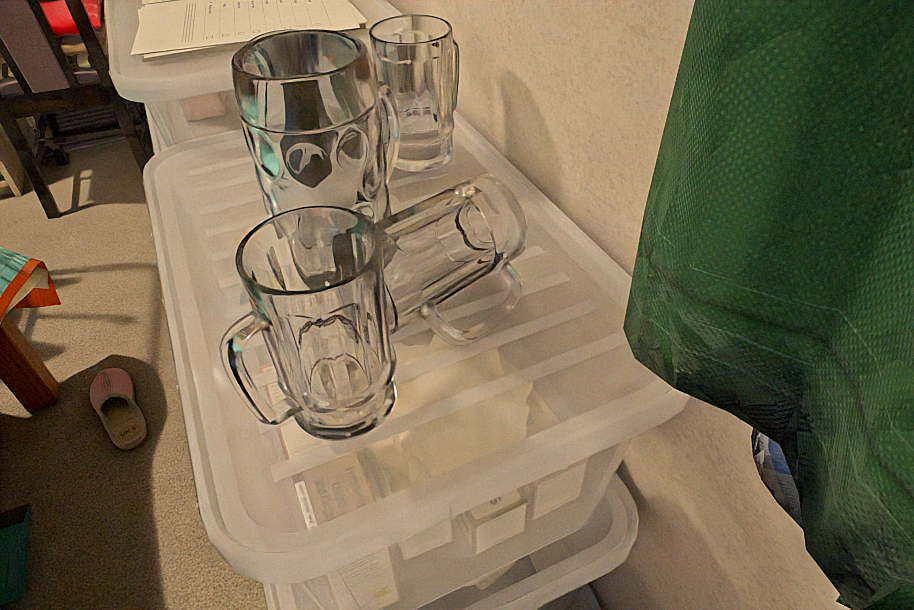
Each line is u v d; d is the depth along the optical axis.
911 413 0.081
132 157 2.418
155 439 1.438
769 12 0.084
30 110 1.901
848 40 0.081
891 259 0.089
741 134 0.094
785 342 0.111
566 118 0.599
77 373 1.594
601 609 0.893
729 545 0.565
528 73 0.639
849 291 0.099
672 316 0.125
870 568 0.094
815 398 0.110
